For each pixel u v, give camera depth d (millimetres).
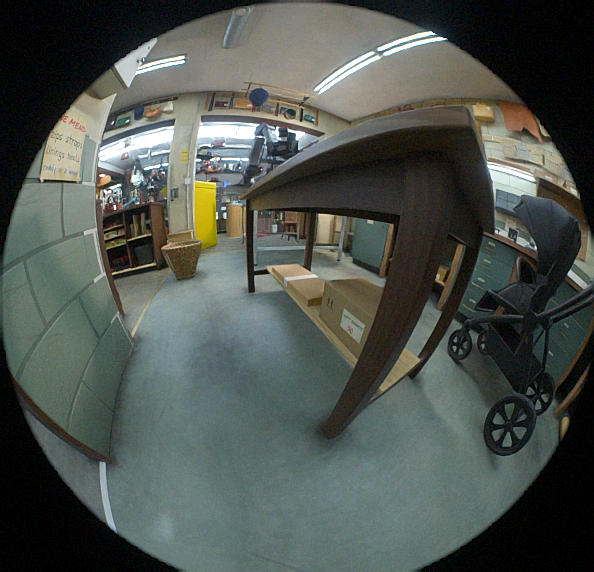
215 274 1654
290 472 323
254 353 775
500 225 777
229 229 3846
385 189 185
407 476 257
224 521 133
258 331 925
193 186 1822
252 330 928
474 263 358
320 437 439
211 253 2467
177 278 1472
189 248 1332
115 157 1464
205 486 226
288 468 335
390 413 503
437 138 71
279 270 1147
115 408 313
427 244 143
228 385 595
